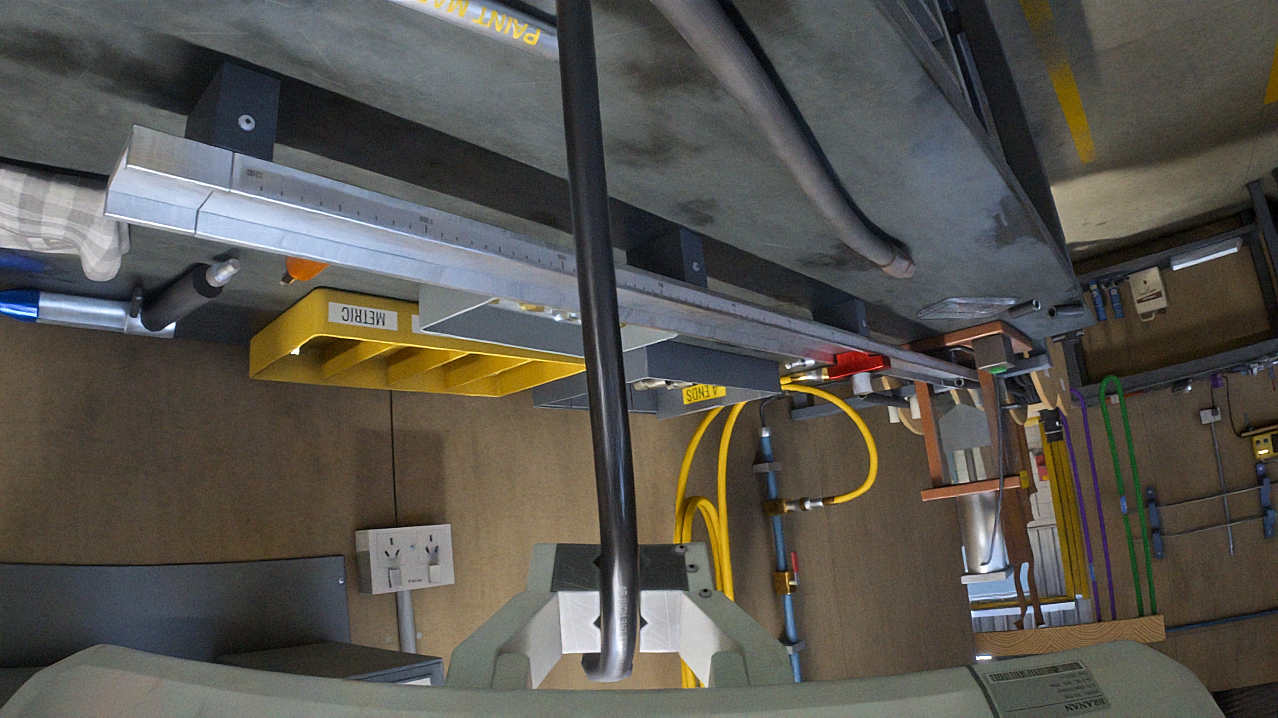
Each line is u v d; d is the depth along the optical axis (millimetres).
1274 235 2842
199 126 296
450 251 407
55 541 525
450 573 835
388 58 308
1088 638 2219
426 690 96
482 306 656
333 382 759
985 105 2116
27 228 358
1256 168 2774
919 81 377
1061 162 2586
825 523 1717
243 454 705
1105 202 3066
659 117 390
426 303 584
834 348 829
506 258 399
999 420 1091
